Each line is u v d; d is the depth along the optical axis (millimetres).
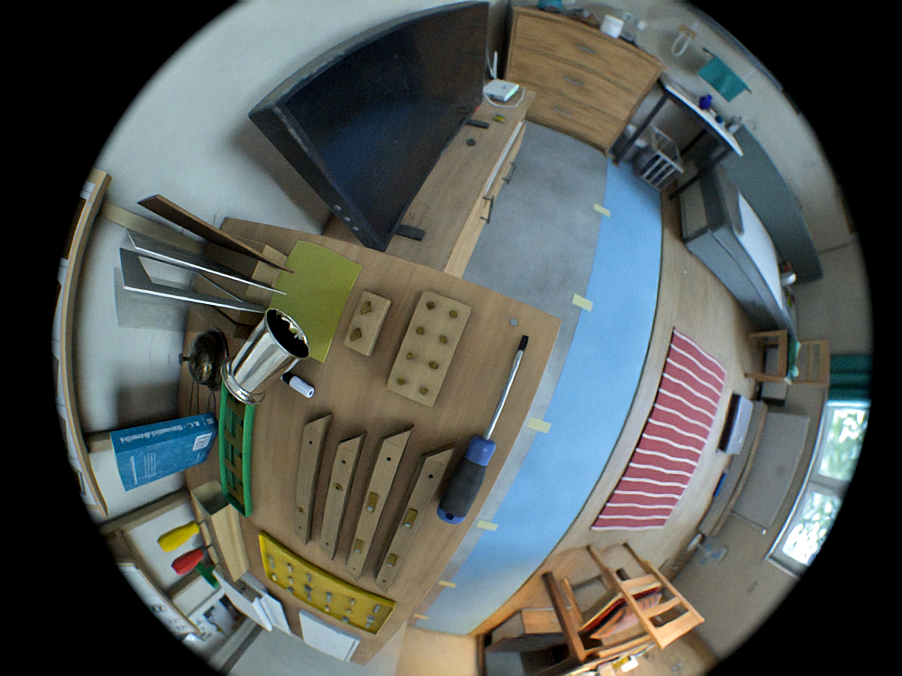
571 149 1067
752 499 579
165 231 121
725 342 995
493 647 670
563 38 363
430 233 576
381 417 229
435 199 581
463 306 222
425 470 208
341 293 234
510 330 232
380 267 236
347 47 95
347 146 232
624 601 469
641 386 989
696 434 964
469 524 222
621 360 1003
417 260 573
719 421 968
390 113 257
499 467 226
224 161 178
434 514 223
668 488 949
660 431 971
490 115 601
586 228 1037
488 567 951
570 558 940
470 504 197
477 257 1030
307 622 187
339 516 205
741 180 523
